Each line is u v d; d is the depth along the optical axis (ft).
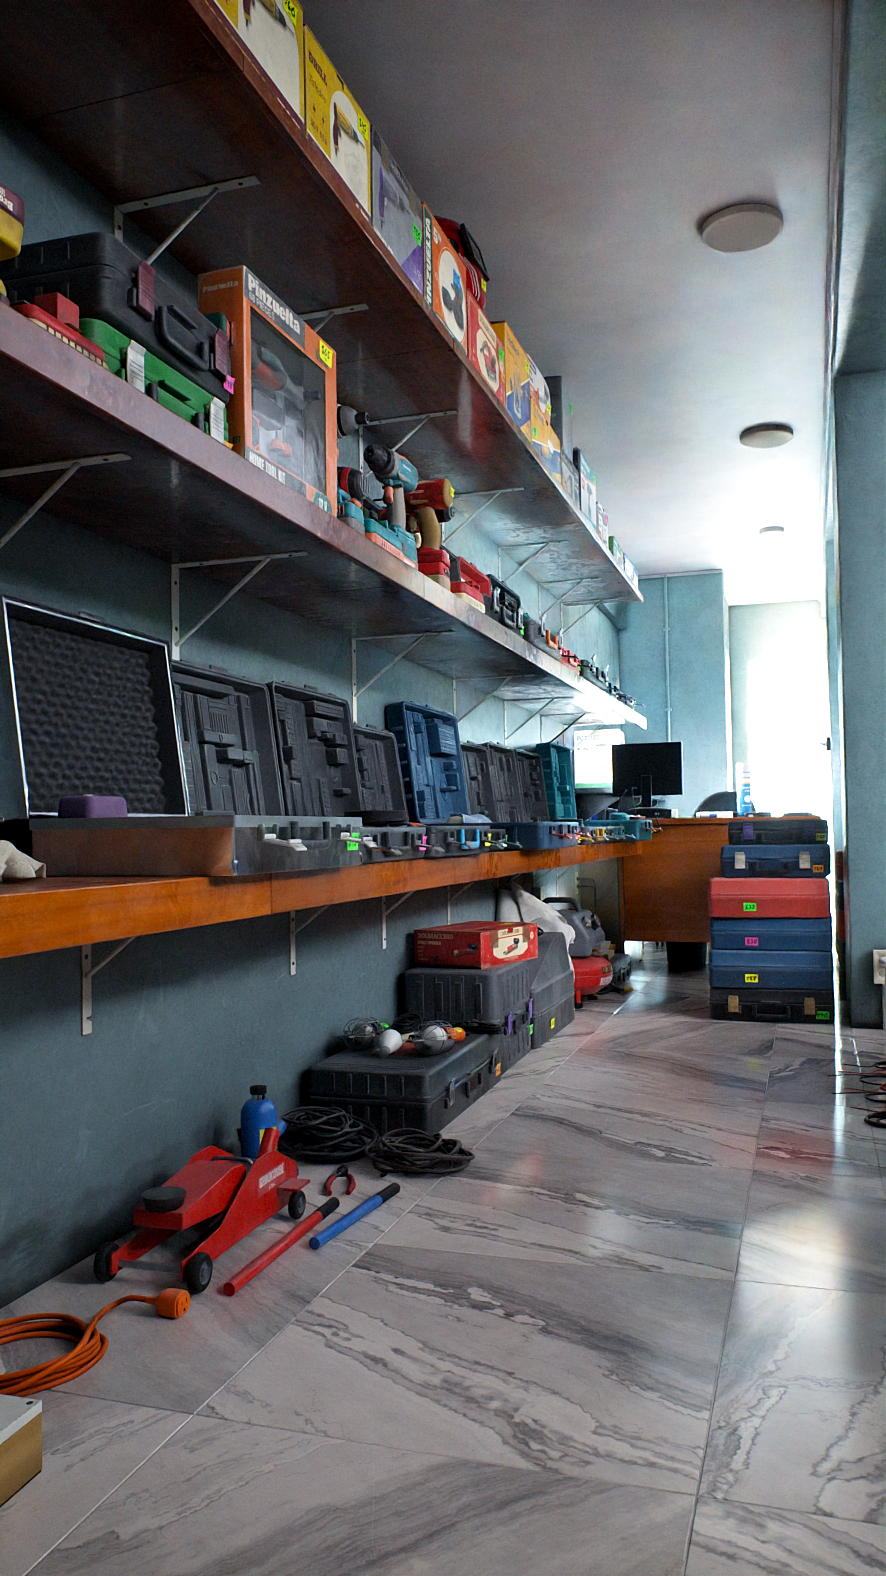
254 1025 8.137
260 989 8.240
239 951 7.953
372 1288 5.735
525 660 10.846
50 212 6.124
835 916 20.489
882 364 12.792
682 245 11.035
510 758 14.765
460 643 10.461
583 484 14.313
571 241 10.933
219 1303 5.575
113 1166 6.463
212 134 6.031
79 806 5.294
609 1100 9.644
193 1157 6.612
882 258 10.382
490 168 9.698
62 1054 6.052
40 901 3.896
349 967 9.829
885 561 12.898
